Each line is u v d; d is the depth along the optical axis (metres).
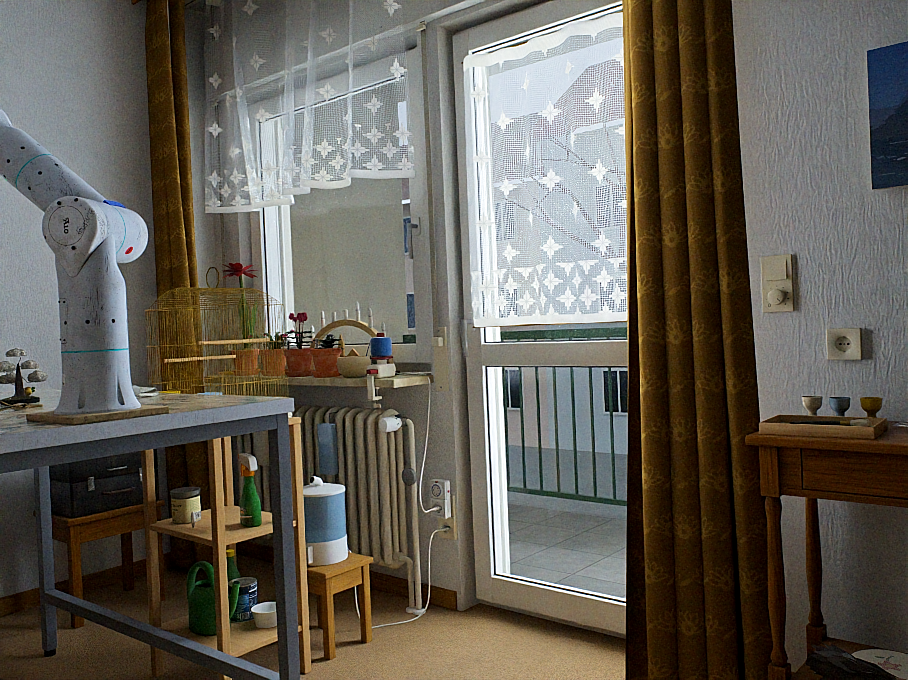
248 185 3.508
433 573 2.970
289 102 3.139
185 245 3.399
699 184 1.911
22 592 3.098
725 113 1.889
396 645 2.601
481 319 2.753
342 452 3.067
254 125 3.637
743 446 1.886
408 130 2.855
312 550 2.568
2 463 1.373
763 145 2.135
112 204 1.644
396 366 3.194
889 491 1.655
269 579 3.352
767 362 2.150
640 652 2.136
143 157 3.541
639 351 1.996
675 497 1.963
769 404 2.151
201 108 3.771
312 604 3.024
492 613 2.850
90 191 1.666
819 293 2.058
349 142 2.957
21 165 1.641
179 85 3.453
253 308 3.445
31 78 3.184
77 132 3.319
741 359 1.886
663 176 1.954
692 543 1.946
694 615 1.948
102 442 1.513
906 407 1.939
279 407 1.832
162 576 3.138
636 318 2.118
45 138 3.219
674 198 1.941
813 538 2.026
